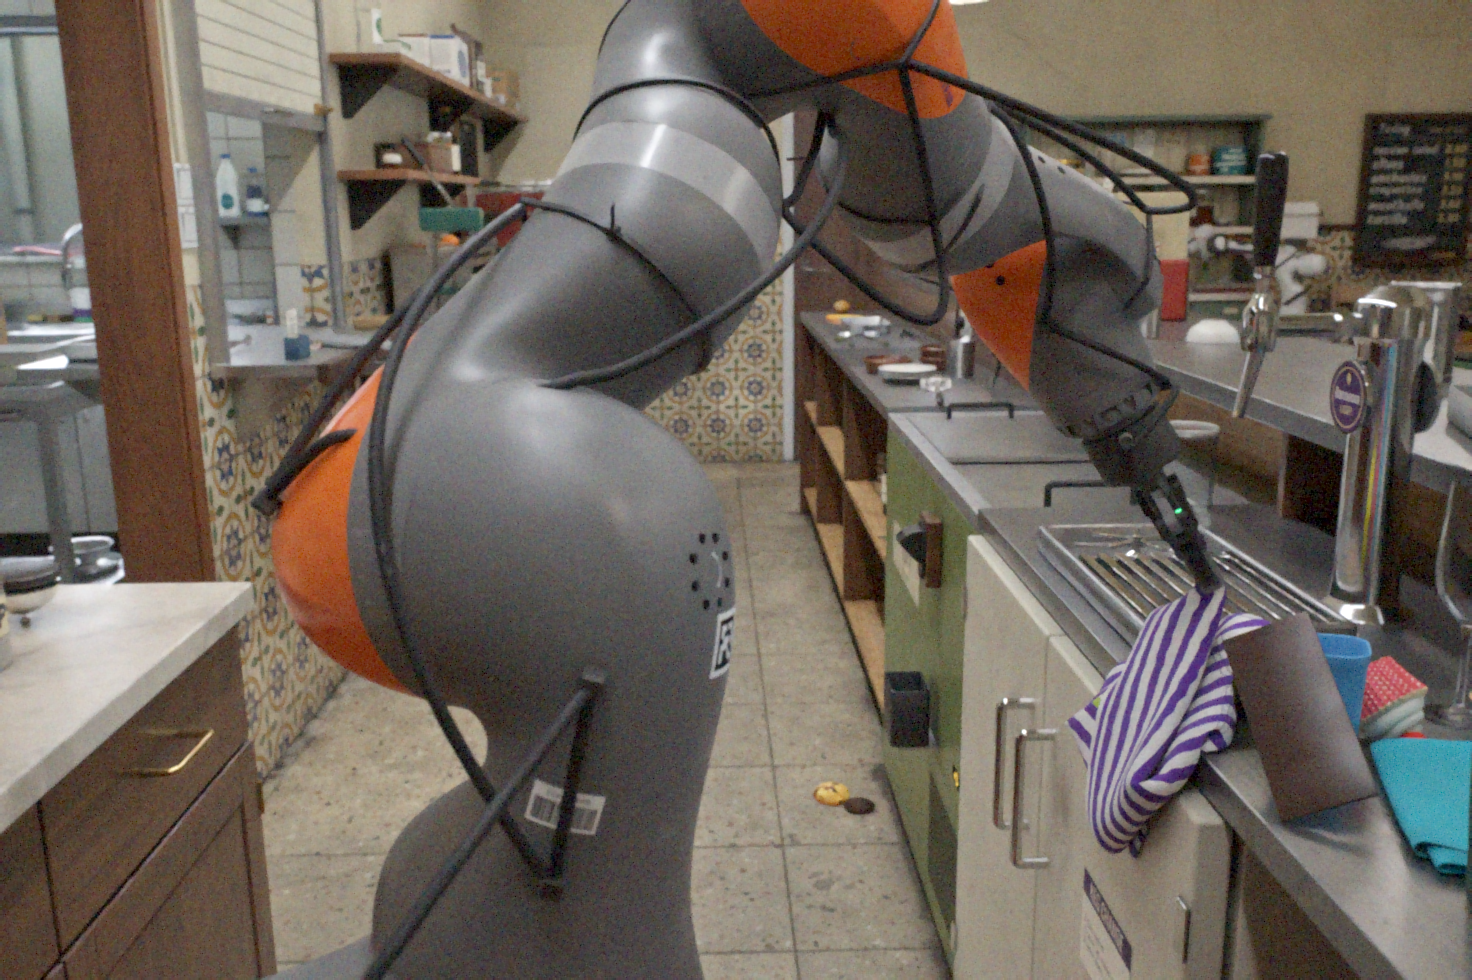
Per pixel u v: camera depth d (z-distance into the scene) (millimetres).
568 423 586
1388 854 894
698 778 637
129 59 2466
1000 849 1721
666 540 576
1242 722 1123
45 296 5442
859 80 805
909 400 2987
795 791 2998
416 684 610
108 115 2488
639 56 786
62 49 2459
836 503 4996
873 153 873
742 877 2616
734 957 2338
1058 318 1048
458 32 5134
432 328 663
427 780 3077
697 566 589
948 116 861
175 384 2607
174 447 2636
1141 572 1464
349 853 2732
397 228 4511
